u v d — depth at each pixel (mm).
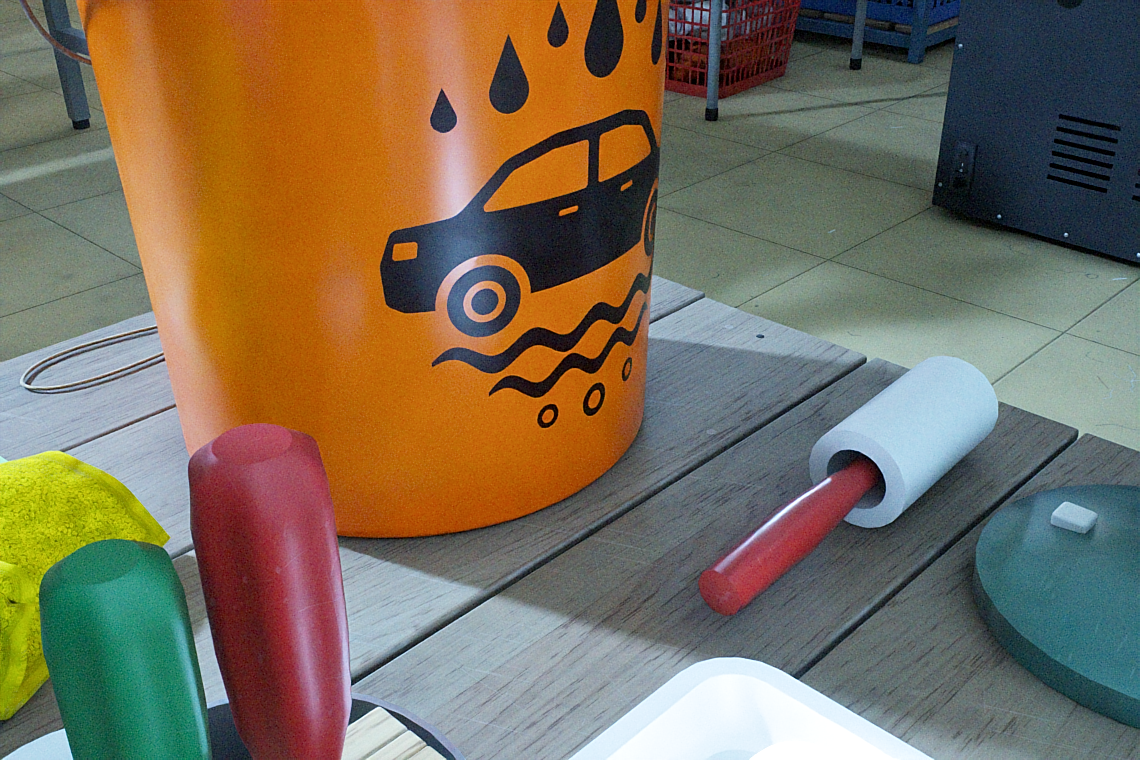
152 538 578
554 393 580
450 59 477
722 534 595
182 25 478
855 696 496
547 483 604
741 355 759
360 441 562
